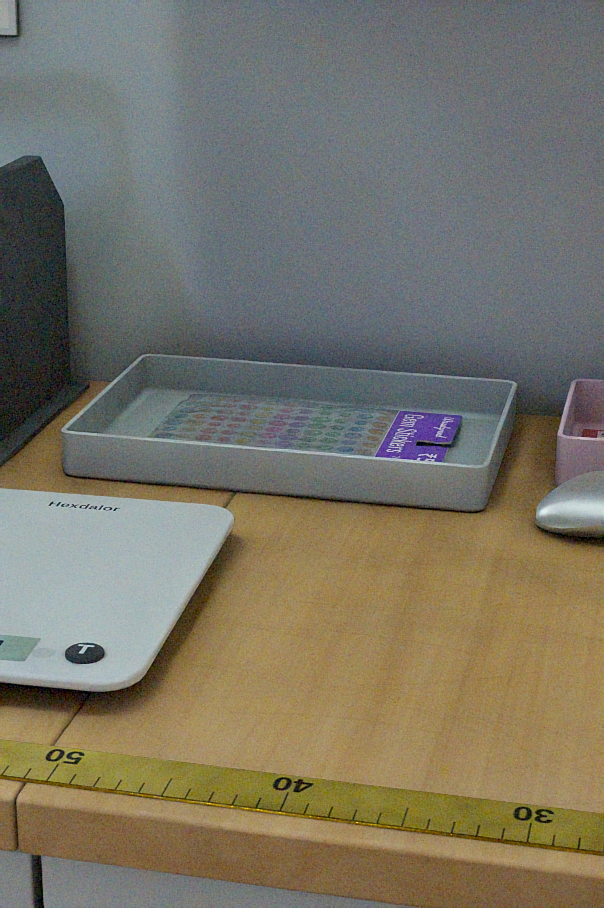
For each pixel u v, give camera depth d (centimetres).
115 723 78.0
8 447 110.7
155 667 83.2
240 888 73.6
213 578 93.0
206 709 79.3
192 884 74.1
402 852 68.9
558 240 114.9
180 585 87.7
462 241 116.4
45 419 115.9
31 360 116.0
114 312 123.6
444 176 115.2
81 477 106.9
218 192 119.0
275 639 86.1
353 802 71.7
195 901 74.3
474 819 70.5
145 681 81.8
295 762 74.9
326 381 118.8
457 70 112.7
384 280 118.4
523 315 117.1
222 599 90.5
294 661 83.9
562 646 85.6
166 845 71.3
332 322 120.3
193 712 79.1
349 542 97.7
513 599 90.8
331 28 113.5
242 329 121.9
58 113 119.6
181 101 117.4
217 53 115.8
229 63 115.8
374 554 96.1
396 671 83.0
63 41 117.8
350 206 117.2
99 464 106.0
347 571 94.0
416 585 92.3
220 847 70.7
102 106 118.7
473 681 82.1
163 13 115.7
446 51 112.4
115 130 119.1
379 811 71.0
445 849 68.7
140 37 116.6
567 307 116.3
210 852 70.9
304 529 99.4
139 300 122.9
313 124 115.9
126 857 71.9
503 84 112.3
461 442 112.6
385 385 118.0
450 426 113.5
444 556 96.0
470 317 118.0
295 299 120.3
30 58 118.7
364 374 118.0
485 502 101.9
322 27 113.7
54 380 120.6
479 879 68.5
